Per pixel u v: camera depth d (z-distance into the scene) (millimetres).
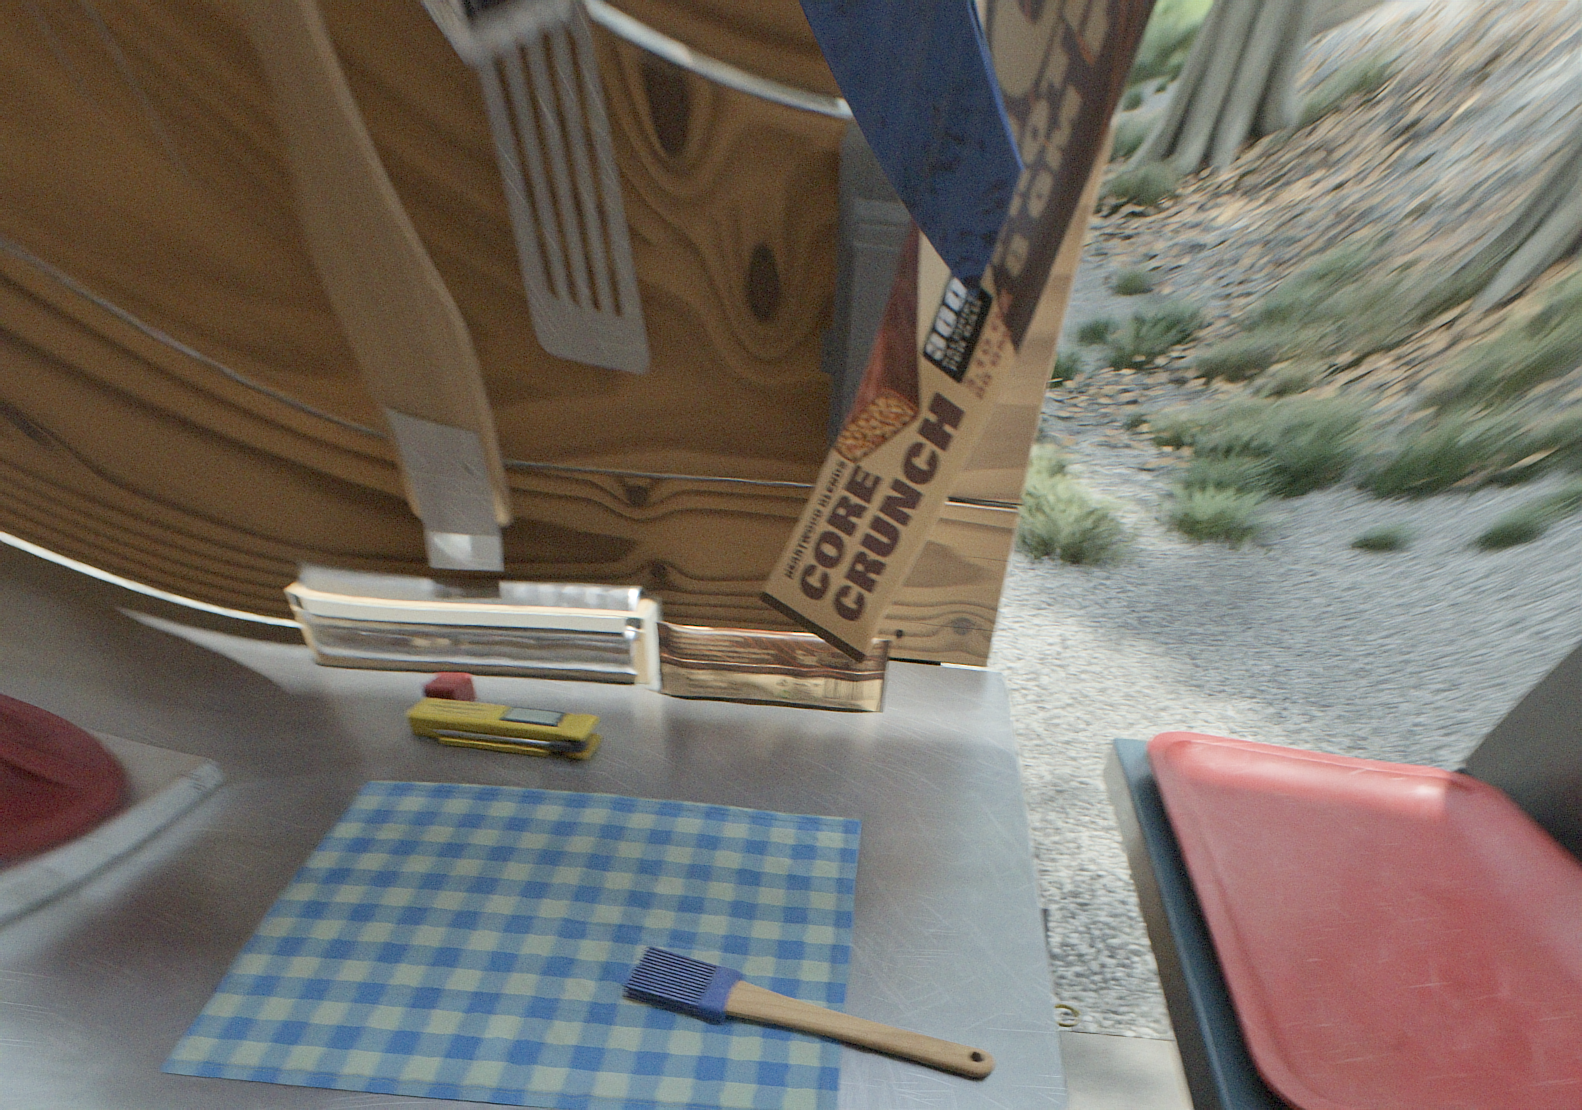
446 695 633
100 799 513
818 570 358
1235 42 8921
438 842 541
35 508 723
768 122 525
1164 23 12821
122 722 615
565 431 614
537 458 629
